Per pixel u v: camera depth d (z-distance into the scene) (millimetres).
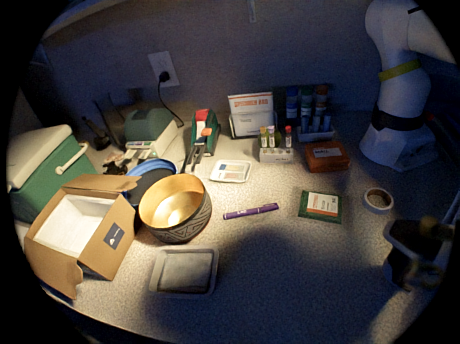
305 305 327
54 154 502
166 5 579
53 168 497
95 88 807
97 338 958
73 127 962
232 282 374
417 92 393
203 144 629
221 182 570
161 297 368
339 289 335
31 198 432
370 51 595
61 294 379
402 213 417
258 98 611
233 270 391
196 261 391
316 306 322
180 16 598
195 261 391
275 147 601
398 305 294
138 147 669
